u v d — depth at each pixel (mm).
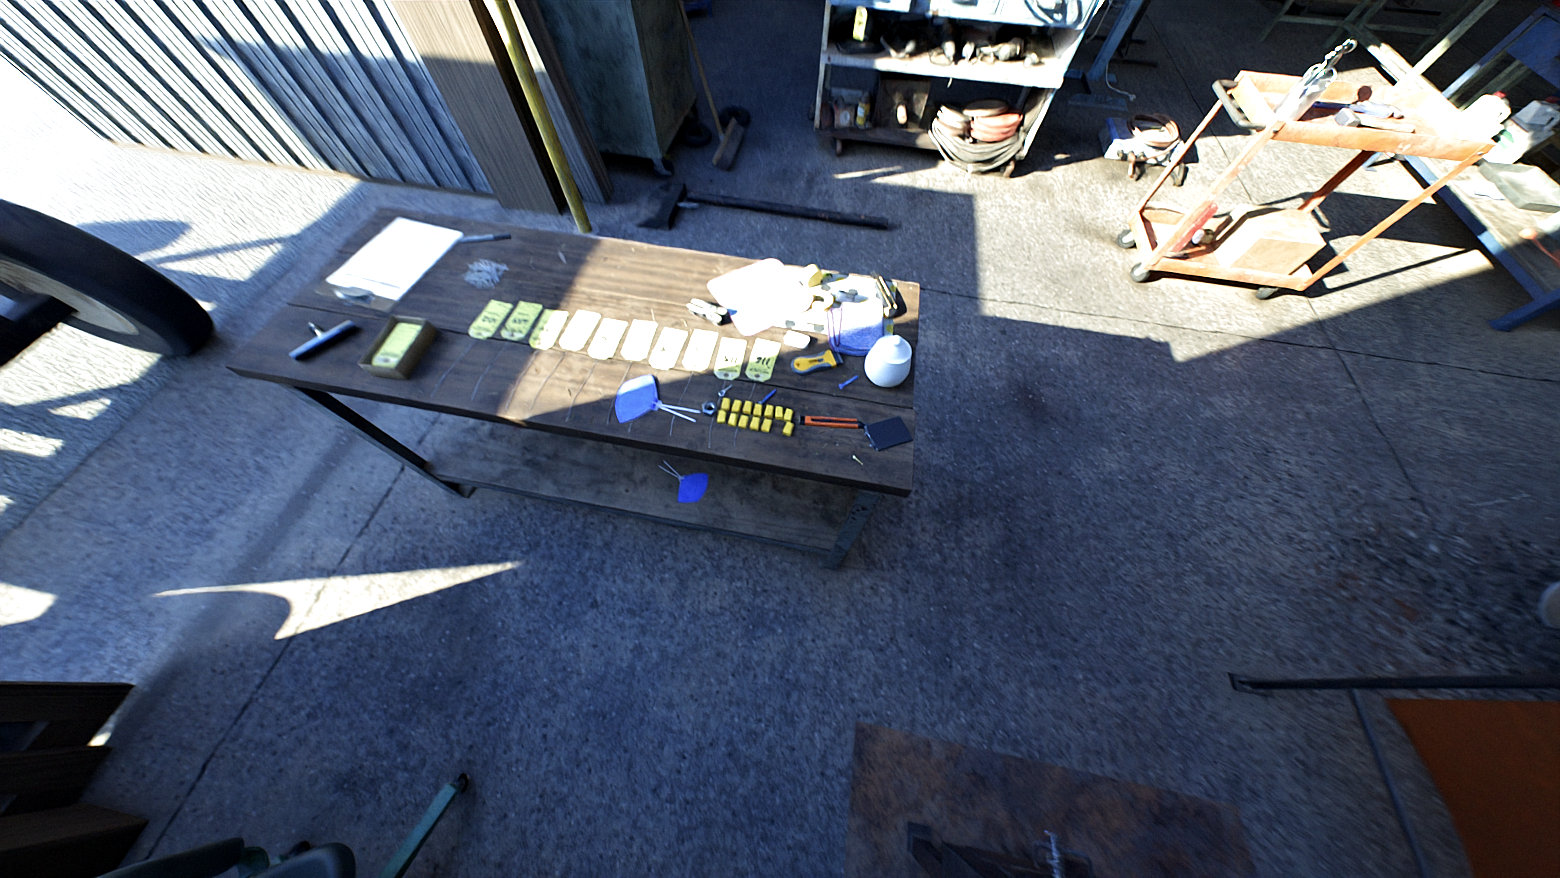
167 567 1639
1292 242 2161
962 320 2315
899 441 989
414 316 1153
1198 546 1746
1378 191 2951
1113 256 2584
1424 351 2266
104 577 1618
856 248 2579
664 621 1578
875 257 2543
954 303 2375
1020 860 1045
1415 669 1545
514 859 1264
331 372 1061
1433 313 2401
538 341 1117
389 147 2569
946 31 2549
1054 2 2207
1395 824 1337
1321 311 2394
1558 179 2923
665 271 1251
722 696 1469
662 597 1618
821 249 2569
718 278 1238
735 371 1082
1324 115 1886
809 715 1447
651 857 1271
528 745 1395
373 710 1433
